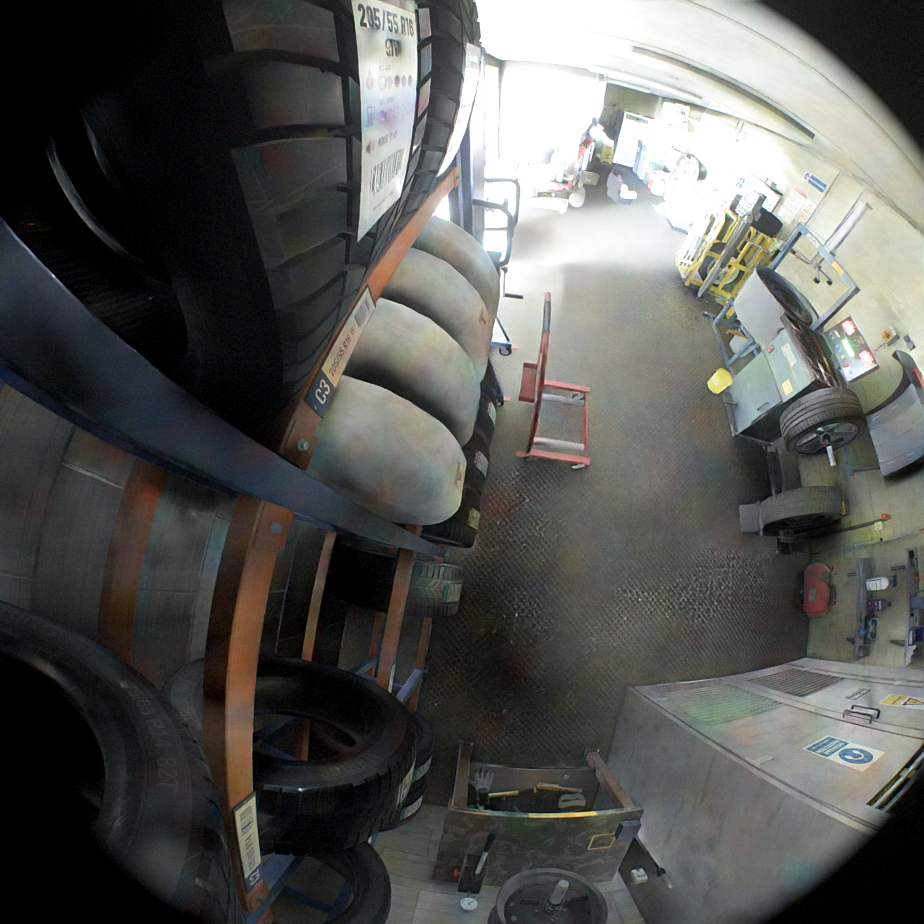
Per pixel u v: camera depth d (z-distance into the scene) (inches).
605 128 158.19
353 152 3.08
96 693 3.83
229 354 5.39
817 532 59.28
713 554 63.75
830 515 42.03
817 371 44.35
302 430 11.83
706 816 15.82
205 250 2.71
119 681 5.27
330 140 2.46
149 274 8.36
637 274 104.97
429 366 21.45
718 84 20.43
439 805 42.36
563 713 51.88
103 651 6.00
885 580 28.76
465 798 30.87
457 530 45.12
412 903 14.01
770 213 62.18
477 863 20.75
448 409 24.52
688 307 98.34
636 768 35.69
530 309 93.81
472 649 58.15
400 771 14.99
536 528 67.85
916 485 25.02
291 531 39.38
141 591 14.73
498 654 57.67
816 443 51.17
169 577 18.16
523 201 125.36
